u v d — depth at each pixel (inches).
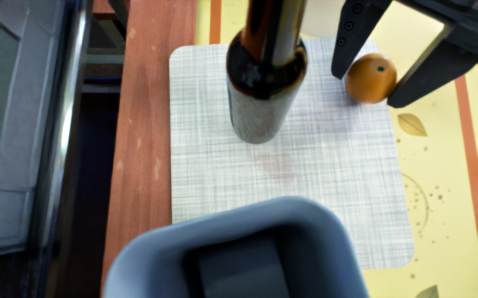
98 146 24.37
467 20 8.21
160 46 12.78
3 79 12.46
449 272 10.84
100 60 45.75
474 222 11.21
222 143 11.77
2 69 12.55
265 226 6.46
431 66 9.29
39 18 11.72
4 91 12.35
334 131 11.87
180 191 11.37
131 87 12.38
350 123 11.94
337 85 12.28
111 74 45.32
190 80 12.33
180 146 11.74
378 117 11.99
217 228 5.99
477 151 11.79
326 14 13.09
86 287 22.11
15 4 10.38
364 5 9.14
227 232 6.20
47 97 12.15
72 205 23.37
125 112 12.15
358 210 11.22
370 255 10.88
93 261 22.50
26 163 11.12
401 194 11.34
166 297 6.95
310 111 12.05
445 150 11.80
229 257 10.73
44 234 11.14
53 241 11.23
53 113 12.56
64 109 12.18
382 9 8.97
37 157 11.61
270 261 10.69
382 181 11.45
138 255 5.84
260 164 11.59
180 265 8.72
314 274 6.87
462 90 12.33
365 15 9.29
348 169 11.55
